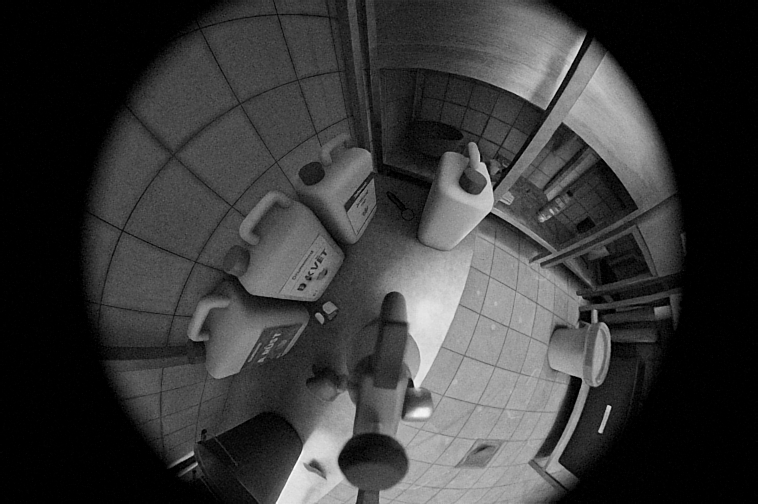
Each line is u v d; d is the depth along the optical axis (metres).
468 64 0.125
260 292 0.165
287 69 0.108
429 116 0.633
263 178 0.228
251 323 0.151
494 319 0.478
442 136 0.610
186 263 0.123
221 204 0.165
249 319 0.150
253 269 0.159
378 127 0.420
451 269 0.382
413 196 0.495
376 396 0.075
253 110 0.123
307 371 0.279
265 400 0.223
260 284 0.160
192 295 0.141
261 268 0.161
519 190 0.525
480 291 0.532
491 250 0.606
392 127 0.577
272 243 0.174
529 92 0.102
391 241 0.423
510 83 0.113
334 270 0.365
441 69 0.163
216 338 0.112
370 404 0.072
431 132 0.618
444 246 0.372
